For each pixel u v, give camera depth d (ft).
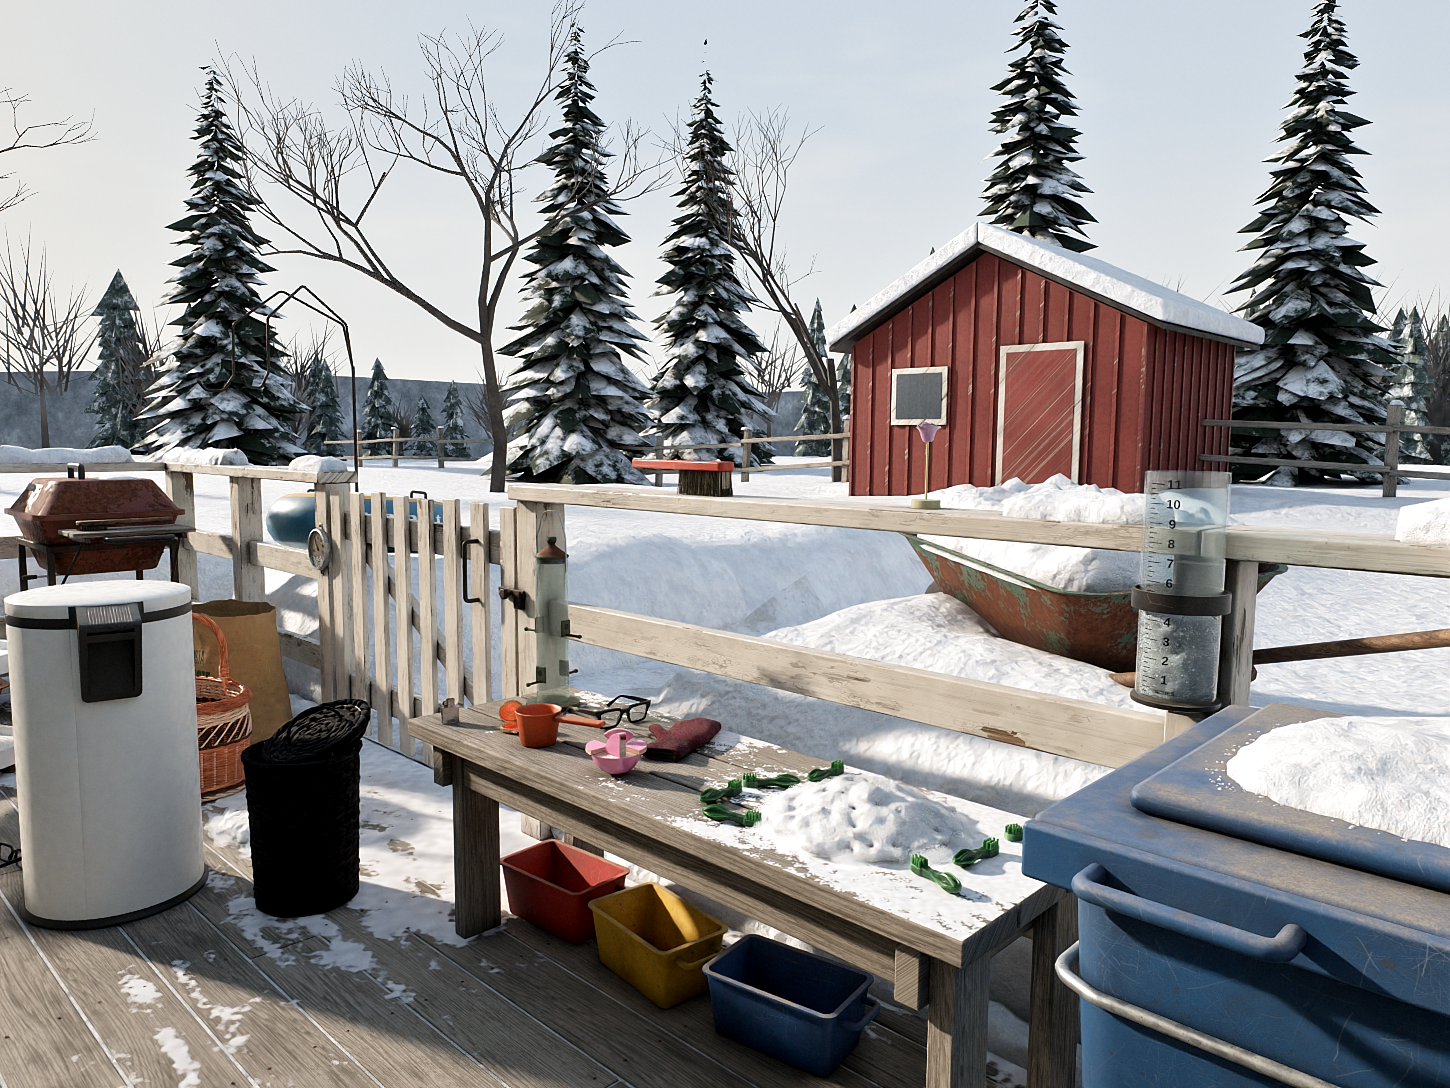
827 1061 5.267
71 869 6.776
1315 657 7.274
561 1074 5.314
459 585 9.076
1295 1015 2.365
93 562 11.963
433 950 6.587
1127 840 2.558
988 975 4.225
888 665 5.954
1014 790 6.168
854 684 6.078
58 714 6.661
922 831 4.698
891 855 4.523
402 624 9.813
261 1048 5.515
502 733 6.495
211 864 7.876
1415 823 2.399
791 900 4.635
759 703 7.862
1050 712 5.196
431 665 9.473
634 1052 5.510
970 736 6.687
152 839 7.006
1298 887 2.291
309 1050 5.501
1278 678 9.996
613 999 6.047
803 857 4.601
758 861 4.576
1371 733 2.793
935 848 4.627
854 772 5.788
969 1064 4.165
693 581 16.360
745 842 4.770
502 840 8.392
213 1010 5.872
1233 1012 2.466
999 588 8.149
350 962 6.422
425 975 6.280
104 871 6.830
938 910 4.092
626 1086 5.223
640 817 5.144
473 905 6.751
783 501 6.264
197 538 13.938
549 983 6.200
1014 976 5.762
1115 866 2.526
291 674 12.712
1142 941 2.608
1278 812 2.542
